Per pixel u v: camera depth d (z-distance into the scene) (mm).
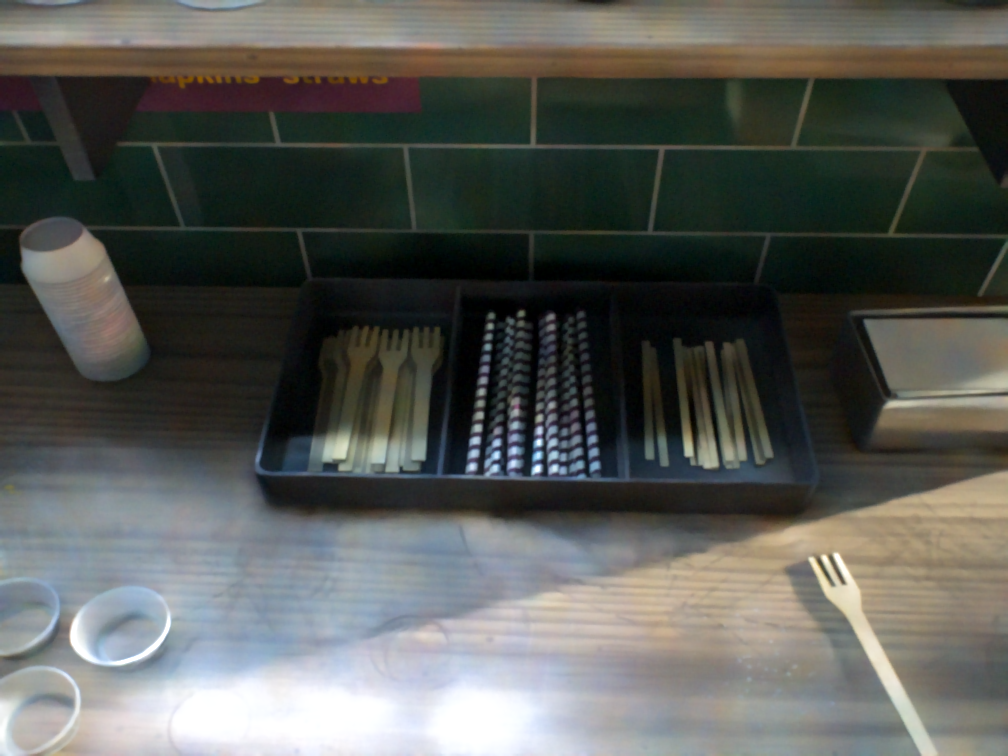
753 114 777
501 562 733
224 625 701
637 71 581
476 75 587
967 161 805
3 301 947
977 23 577
